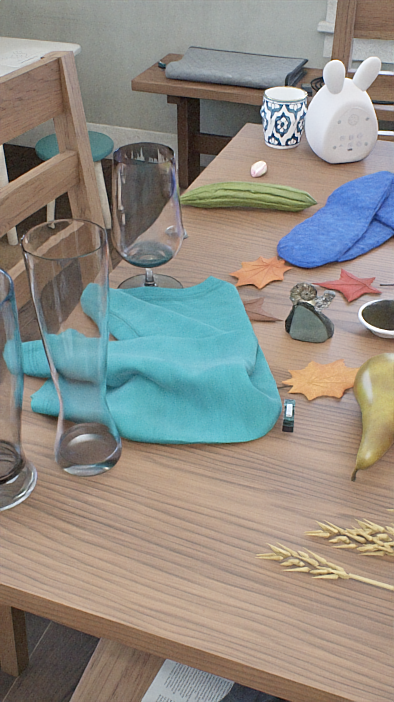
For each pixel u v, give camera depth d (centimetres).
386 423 69.3
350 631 57.3
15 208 107.4
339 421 76.0
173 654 57.7
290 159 128.1
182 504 67.3
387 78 147.1
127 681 87.1
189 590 60.2
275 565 62.1
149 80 261.7
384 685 53.9
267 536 64.5
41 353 81.4
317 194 117.3
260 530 65.0
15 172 312.3
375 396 71.5
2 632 129.8
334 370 82.1
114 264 253.0
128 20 289.2
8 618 126.4
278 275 97.8
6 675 137.2
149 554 63.0
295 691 54.8
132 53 295.8
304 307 85.5
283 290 95.4
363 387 73.0
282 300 93.6
